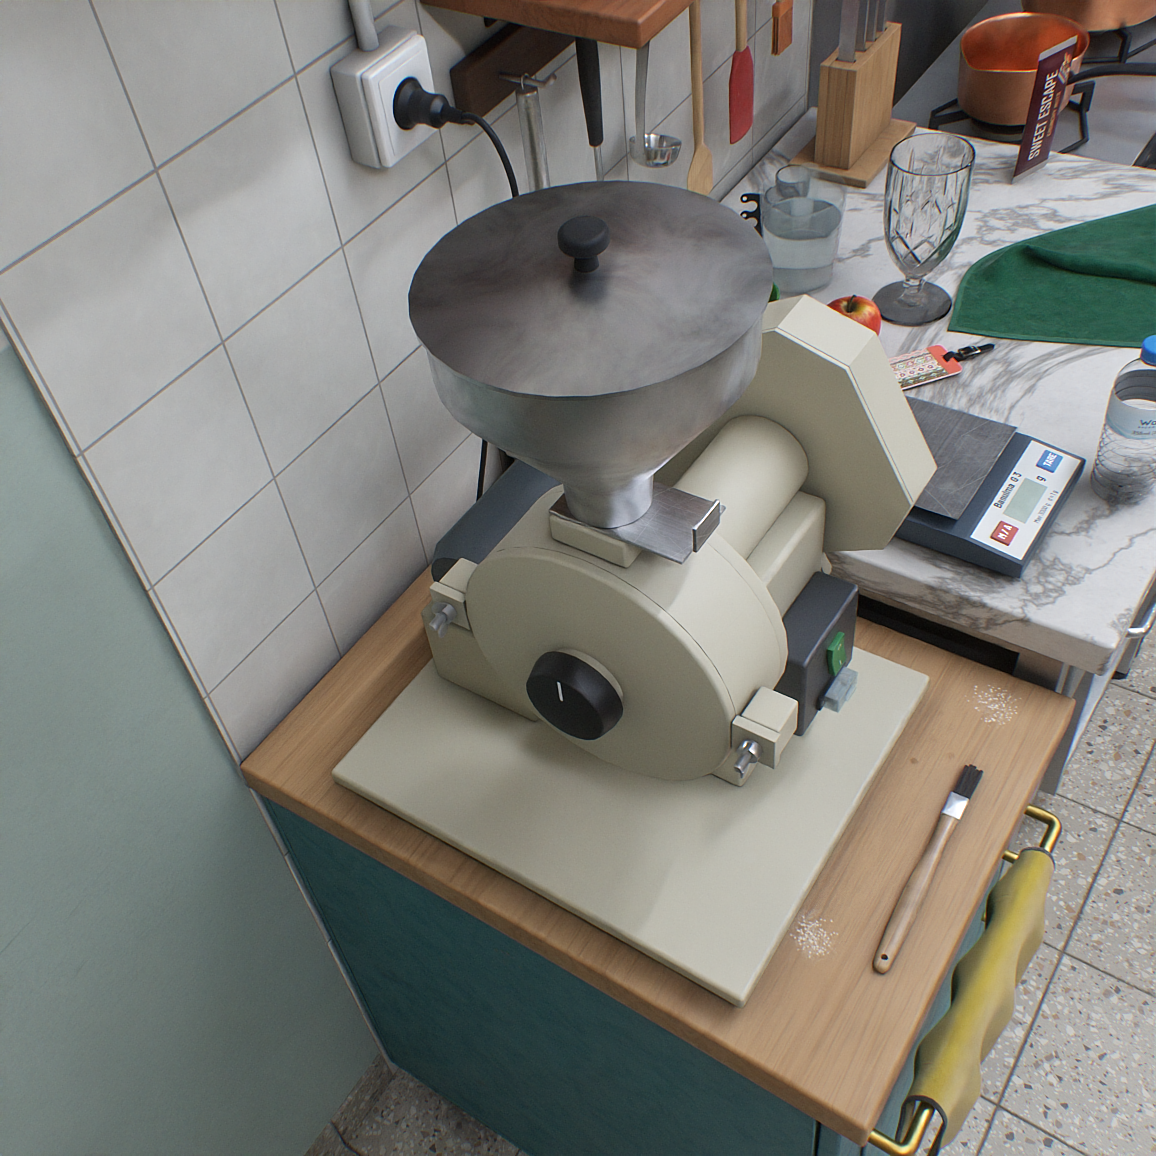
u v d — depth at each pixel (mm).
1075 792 2042
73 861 1128
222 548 1124
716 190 1678
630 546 811
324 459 1197
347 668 1316
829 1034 1015
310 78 1017
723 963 1030
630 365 648
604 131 1400
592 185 767
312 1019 1593
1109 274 1478
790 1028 1021
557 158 1342
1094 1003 1821
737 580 852
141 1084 1340
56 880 1119
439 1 1077
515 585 883
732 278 688
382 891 1274
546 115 1299
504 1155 1760
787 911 1054
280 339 1090
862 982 1040
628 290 682
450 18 1129
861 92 1614
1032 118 1565
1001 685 1220
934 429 1277
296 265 1075
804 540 1019
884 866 1106
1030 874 1169
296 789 1221
